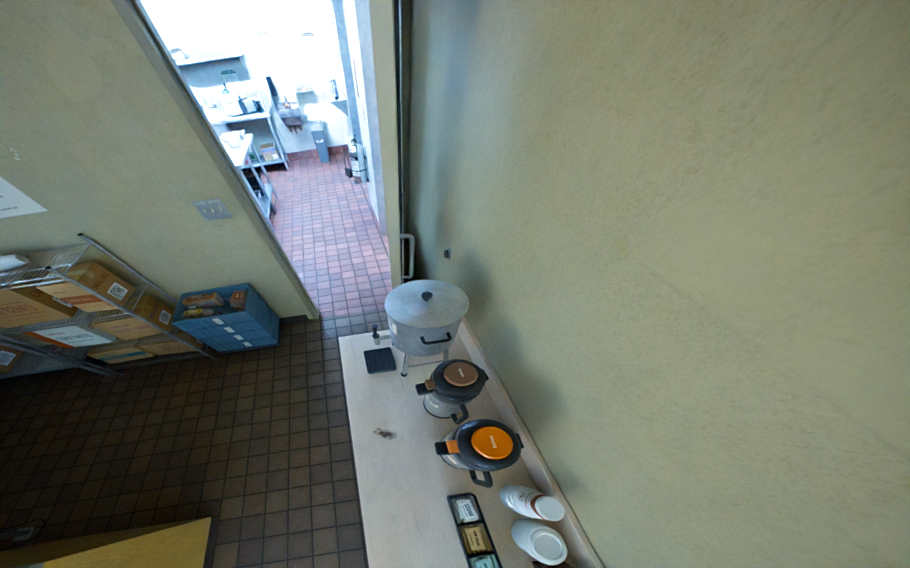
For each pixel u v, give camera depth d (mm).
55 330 1678
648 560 458
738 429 294
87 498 1680
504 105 538
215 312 1899
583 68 365
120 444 1886
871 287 197
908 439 197
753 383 273
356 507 1516
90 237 1429
